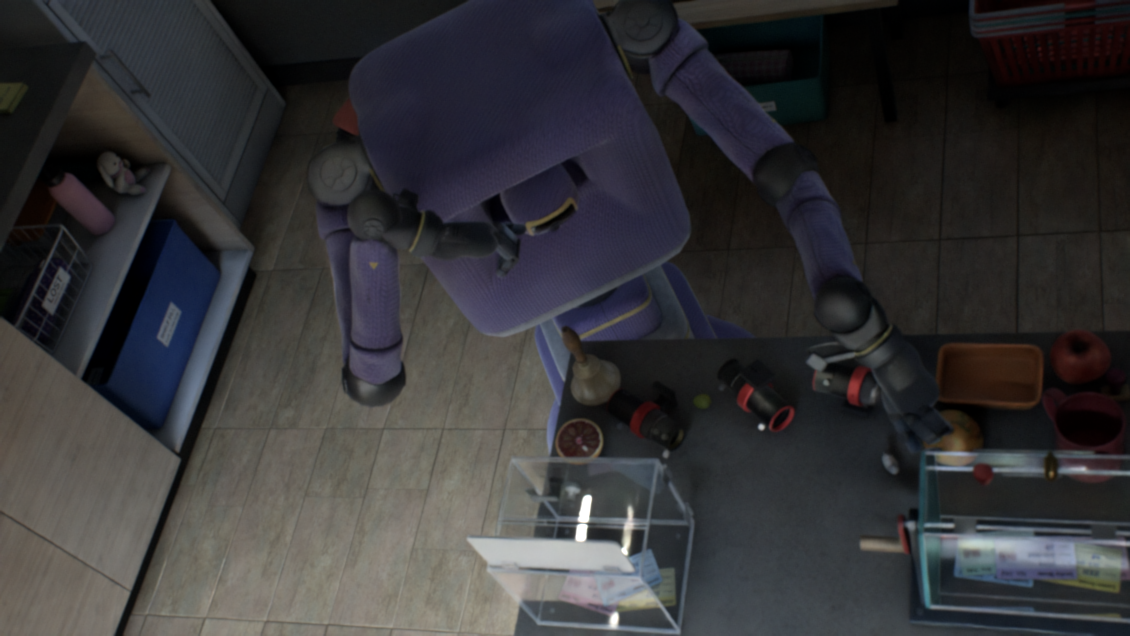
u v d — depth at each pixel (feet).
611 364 6.644
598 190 6.596
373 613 9.783
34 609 9.283
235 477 10.929
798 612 5.651
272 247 12.309
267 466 10.883
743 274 10.380
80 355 9.914
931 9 11.144
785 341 6.416
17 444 9.151
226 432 11.232
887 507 5.781
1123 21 9.366
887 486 5.834
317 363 11.331
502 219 6.578
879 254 10.070
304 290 11.866
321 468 10.688
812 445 6.061
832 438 6.048
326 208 6.360
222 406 11.412
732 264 10.469
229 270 11.754
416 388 10.824
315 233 12.227
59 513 9.506
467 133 6.139
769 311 10.108
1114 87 10.010
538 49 6.245
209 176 12.165
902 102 10.814
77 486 9.673
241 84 12.686
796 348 6.373
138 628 10.408
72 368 9.864
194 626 10.246
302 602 10.041
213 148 12.270
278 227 12.433
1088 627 5.222
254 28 12.900
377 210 5.571
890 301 9.810
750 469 6.095
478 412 10.482
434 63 6.424
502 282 6.773
